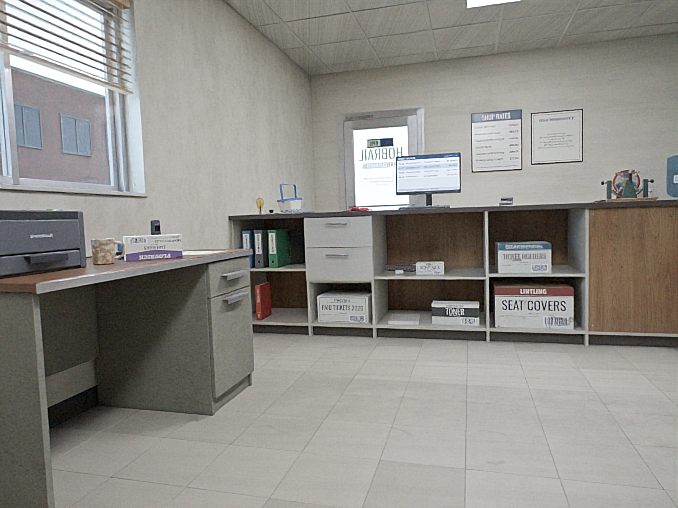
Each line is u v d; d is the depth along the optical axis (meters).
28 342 1.300
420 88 5.288
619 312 3.020
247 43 4.016
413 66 5.290
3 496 1.366
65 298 2.123
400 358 2.956
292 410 2.204
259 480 1.618
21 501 1.349
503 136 5.093
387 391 2.404
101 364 2.312
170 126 2.961
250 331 2.509
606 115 4.827
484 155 5.157
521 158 5.059
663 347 3.005
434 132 5.283
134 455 1.822
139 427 2.073
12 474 1.351
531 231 3.663
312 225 3.494
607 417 2.020
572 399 2.225
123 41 2.610
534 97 4.991
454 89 5.194
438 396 2.315
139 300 2.228
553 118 4.952
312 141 5.649
